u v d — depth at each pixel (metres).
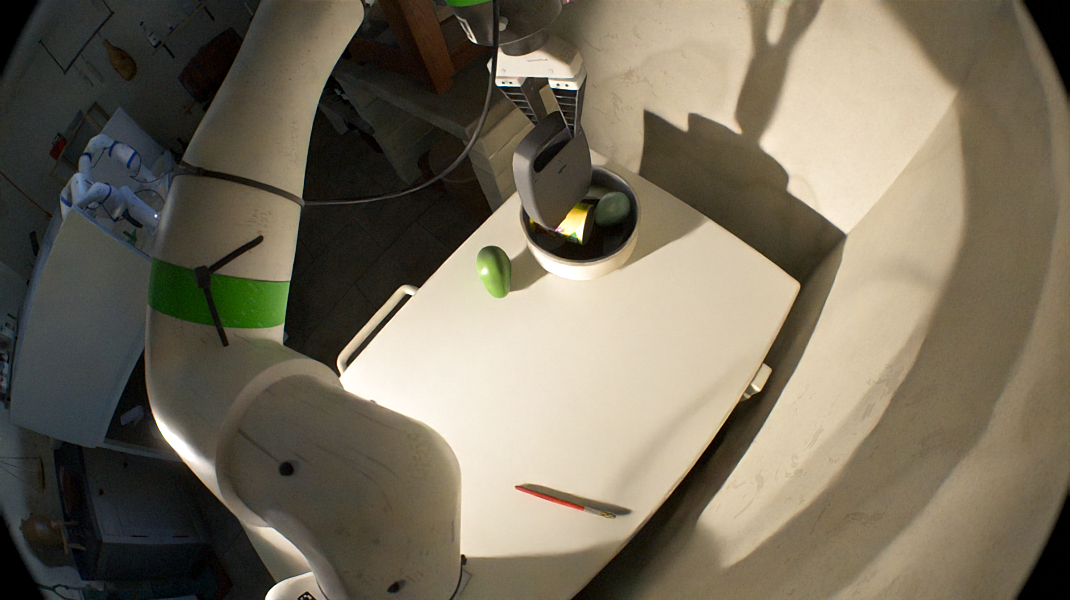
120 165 1.342
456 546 0.177
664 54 0.723
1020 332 0.088
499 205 1.225
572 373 0.623
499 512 0.548
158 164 1.553
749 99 0.654
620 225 0.709
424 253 1.824
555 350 0.644
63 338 0.590
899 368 0.253
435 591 0.162
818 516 0.241
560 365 0.632
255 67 0.183
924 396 0.189
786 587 0.201
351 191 2.114
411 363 0.676
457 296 0.716
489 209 1.582
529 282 0.703
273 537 0.562
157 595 0.777
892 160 0.460
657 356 0.610
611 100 0.986
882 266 0.413
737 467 0.534
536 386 0.624
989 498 0.063
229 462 0.145
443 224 1.875
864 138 0.487
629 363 0.614
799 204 0.758
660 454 0.546
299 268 1.948
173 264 0.165
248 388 0.160
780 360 0.705
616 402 0.592
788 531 0.269
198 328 0.173
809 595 0.167
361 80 1.079
